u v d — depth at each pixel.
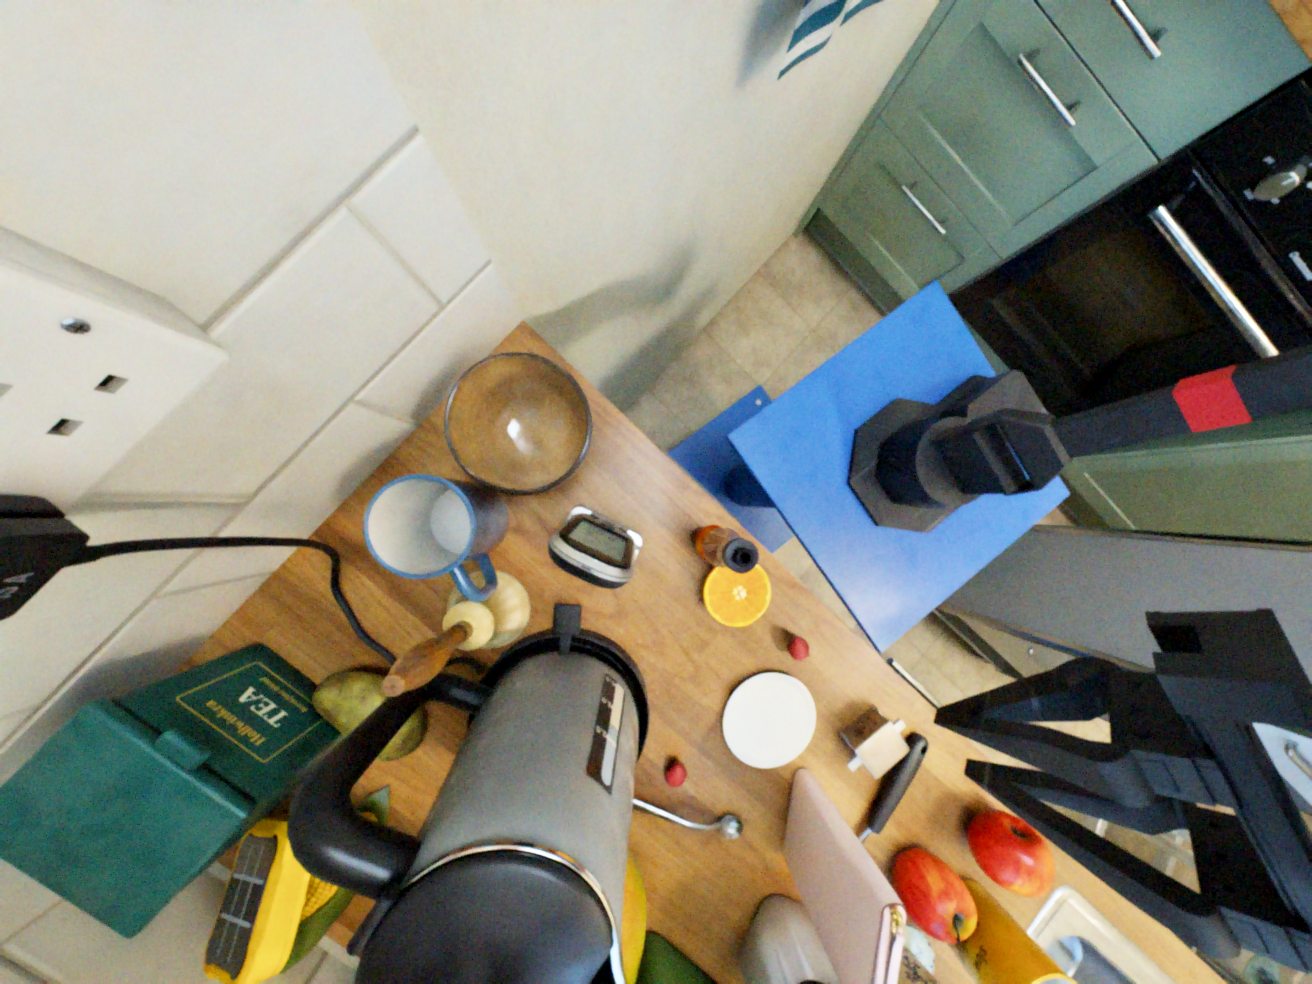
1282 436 0.846
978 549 0.587
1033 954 0.364
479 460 0.323
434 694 0.292
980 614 1.126
